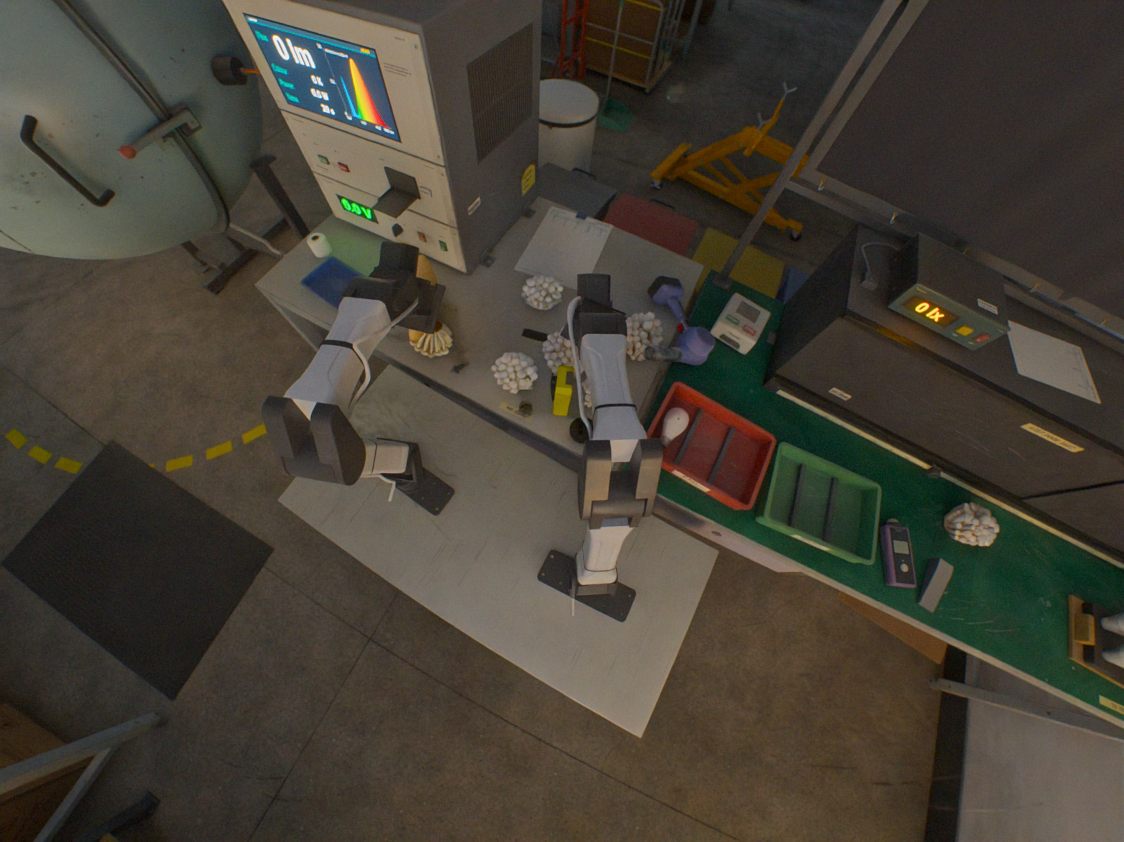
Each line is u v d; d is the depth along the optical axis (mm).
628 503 485
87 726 1113
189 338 1749
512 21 705
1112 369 733
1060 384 696
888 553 832
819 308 856
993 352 715
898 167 709
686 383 997
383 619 1357
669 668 731
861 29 4230
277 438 436
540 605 763
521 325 1027
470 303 1043
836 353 816
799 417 985
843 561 841
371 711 1232
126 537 1365
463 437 893
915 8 521
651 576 802
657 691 713
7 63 585
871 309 726
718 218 2389
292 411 437
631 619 765
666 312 1085
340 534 782
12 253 1874
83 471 1445
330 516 794
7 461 1431
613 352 548
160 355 1699
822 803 1211
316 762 1153
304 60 671
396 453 677
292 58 678
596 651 735
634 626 759
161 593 1302
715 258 1480
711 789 1214
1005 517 916
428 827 1111
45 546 1317
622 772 1220
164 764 1100
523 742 1236
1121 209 578
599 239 1175
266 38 661
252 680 1229
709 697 1335
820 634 1450
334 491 816
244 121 1008
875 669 1406
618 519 526
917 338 708
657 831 1154
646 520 850
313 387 444
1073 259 671
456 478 853
